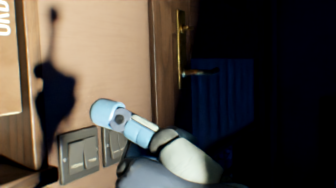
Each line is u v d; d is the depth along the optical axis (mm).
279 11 1713
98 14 570
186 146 156
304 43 1657
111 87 602
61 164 494
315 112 1656
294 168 1742
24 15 287
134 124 170
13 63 282
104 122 179
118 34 617
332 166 1624
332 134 1610
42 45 472
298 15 1661
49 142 485
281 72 1736
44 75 476
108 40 593
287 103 1733
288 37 1699
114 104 180
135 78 665
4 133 325
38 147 302
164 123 736
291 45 1694
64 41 506
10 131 318
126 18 637
